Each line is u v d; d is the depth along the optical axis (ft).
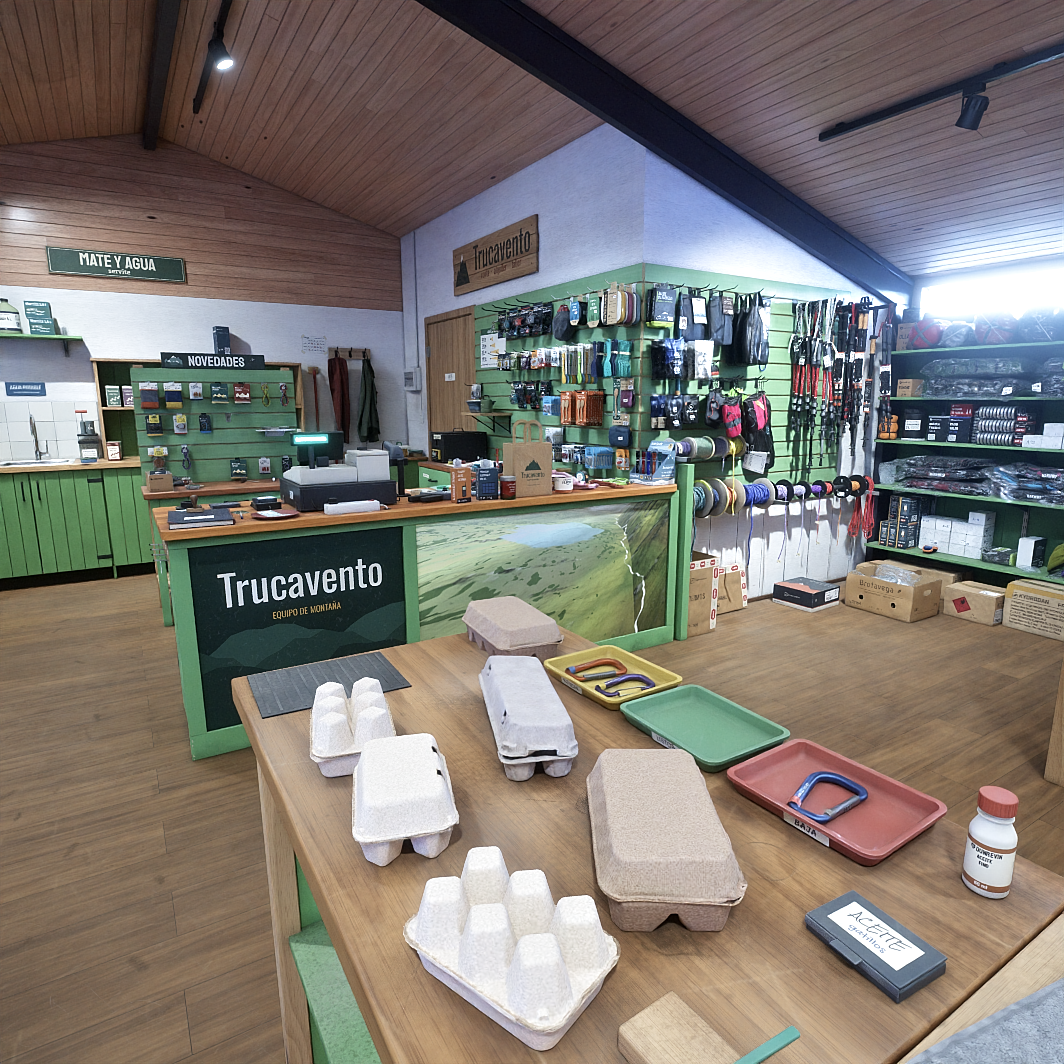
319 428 20.957
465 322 18.084
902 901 1.919
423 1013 1.571
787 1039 1.421
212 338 18.991
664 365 12.113
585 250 13.351
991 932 1.803
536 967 1.437
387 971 1.688
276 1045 4.684
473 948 1.526
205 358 14.315
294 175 18.152
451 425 19.509
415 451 21.059
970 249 13.995
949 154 11.081
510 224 15.633
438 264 19.135
